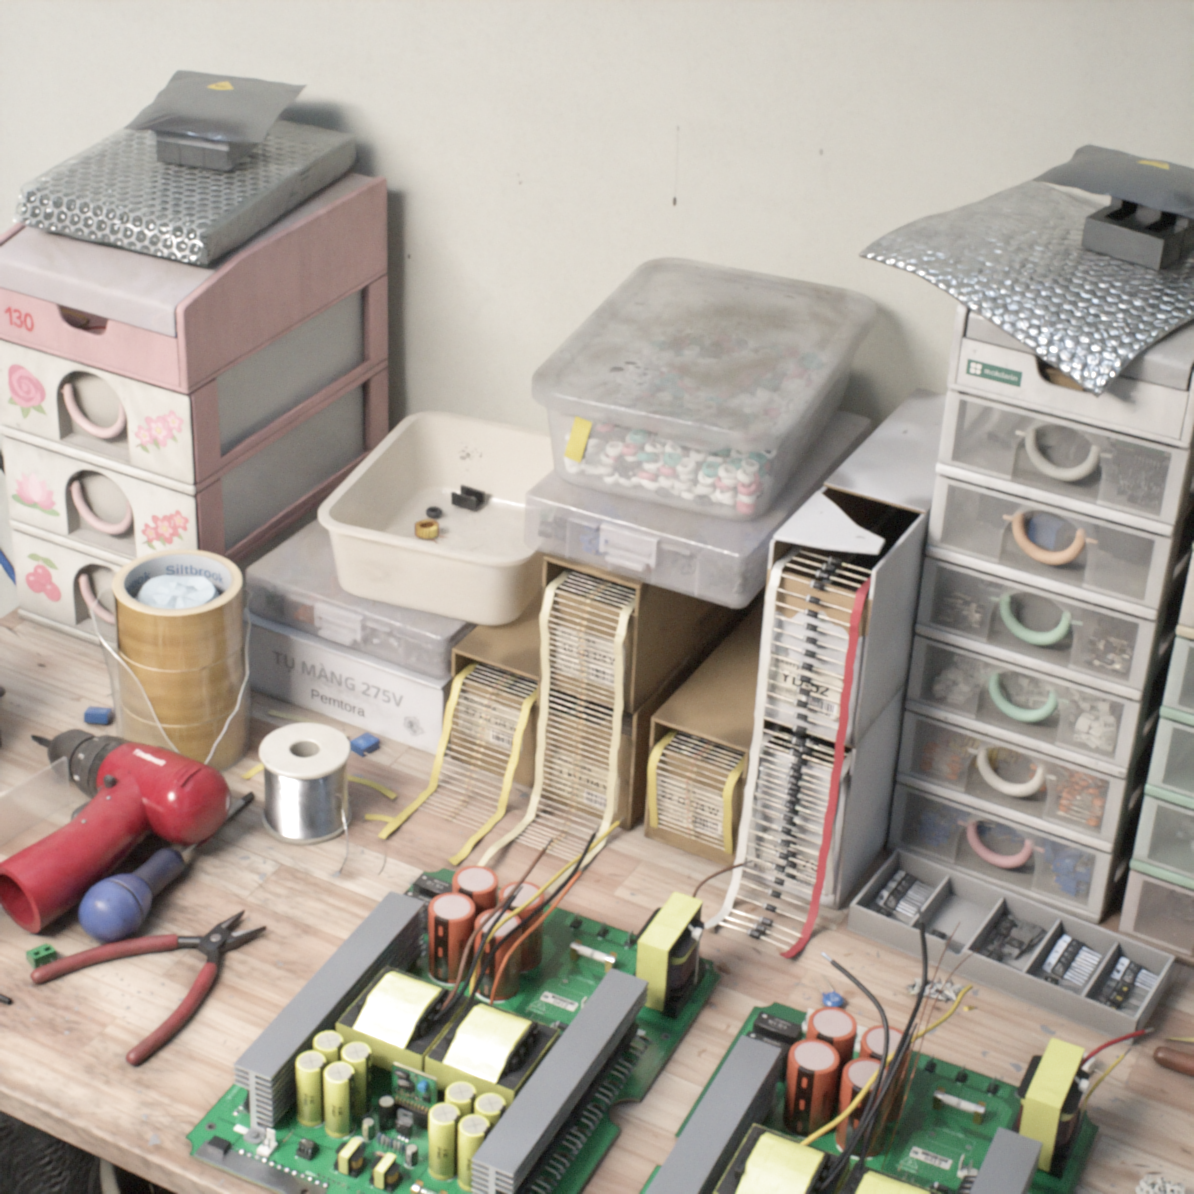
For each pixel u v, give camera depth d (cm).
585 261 180.3
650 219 175.7
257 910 155.0
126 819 155.5
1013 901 156.2
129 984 148.2
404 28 179.3
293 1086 137.6
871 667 148.3
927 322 167.9
